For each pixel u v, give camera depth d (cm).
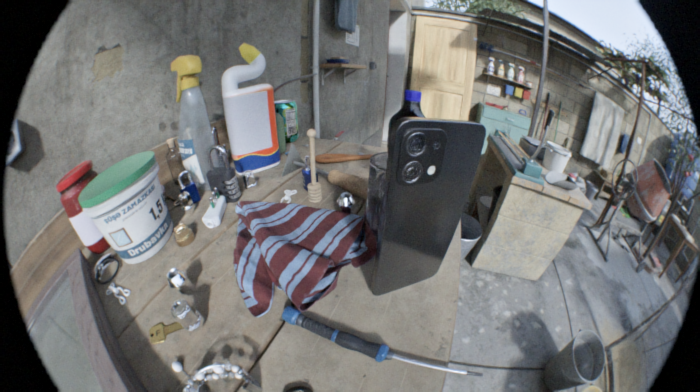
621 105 129.0
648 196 61.6
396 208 13.8
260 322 16.5
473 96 267.1
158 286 17.2
